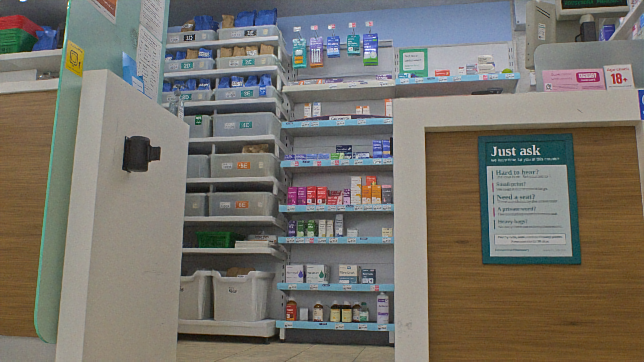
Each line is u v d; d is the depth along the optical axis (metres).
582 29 1.841
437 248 1.669
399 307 1.600
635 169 1.601
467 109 1.670
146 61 2.371
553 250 1.600
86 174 1.804
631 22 2.566
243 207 3.333
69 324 1.717
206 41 3.595
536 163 1.655
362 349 2.984
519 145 1.675
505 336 1.586
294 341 3.273
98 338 1.779
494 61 3.581
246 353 2.736
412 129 1.691
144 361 2.074
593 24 1.827
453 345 1.609
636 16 2.506
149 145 1.968
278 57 3.572
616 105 1.587
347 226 3.567
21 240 1.882
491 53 3.594
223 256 3.692
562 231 1.605
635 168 1.601
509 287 1.609
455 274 1.645
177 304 2.373
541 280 1.595
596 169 1.622
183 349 2.837
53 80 1.962
